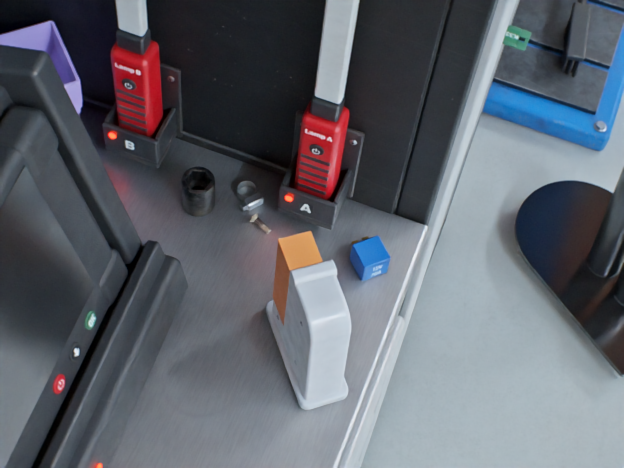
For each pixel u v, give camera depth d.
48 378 0.847
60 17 0.984
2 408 0.795
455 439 1.958
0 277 0.763
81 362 0.893
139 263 0.932
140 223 1.028
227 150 1.052
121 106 0.994
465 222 2.176
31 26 0.983
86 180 0.852
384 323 0.997
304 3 0.861
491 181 2.228
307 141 0.940
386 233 1.042
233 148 1.055
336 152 0.942
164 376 0.957
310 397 0.943
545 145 2.280
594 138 2.247
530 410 1.995
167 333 0.976
